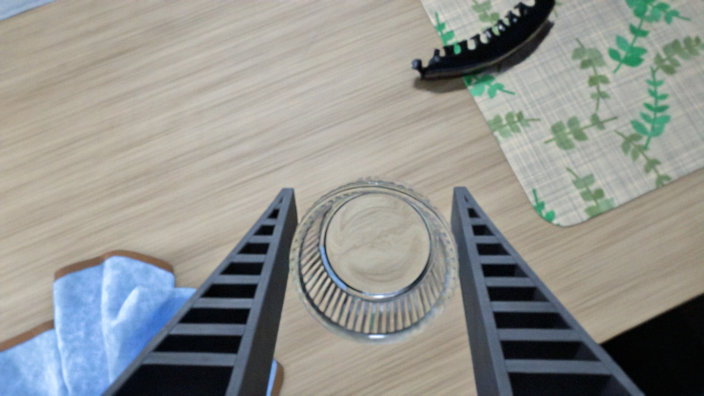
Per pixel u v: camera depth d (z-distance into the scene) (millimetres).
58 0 470
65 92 446
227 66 453
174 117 441
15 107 443
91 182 425
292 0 471
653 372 840
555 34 462
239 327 112
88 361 371
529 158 431
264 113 442
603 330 396
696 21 466
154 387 111
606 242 414
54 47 458
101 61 454
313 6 470
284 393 383
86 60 454
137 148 433
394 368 388
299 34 462
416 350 392
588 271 408
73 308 380
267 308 122
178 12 467
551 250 412
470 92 448
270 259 130
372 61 455
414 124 440
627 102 445
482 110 442
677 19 466
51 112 441
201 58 455
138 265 396
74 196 422
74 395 360
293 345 392
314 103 445
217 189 424
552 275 407
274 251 133
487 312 112
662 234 416
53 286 403
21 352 383
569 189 424
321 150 433
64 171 428
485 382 108
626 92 447
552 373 99
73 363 365
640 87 448
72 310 379
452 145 435
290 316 398
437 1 470
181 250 411
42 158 431
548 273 407
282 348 392
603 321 398
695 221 419
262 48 458
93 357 374
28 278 405
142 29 463
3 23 464
